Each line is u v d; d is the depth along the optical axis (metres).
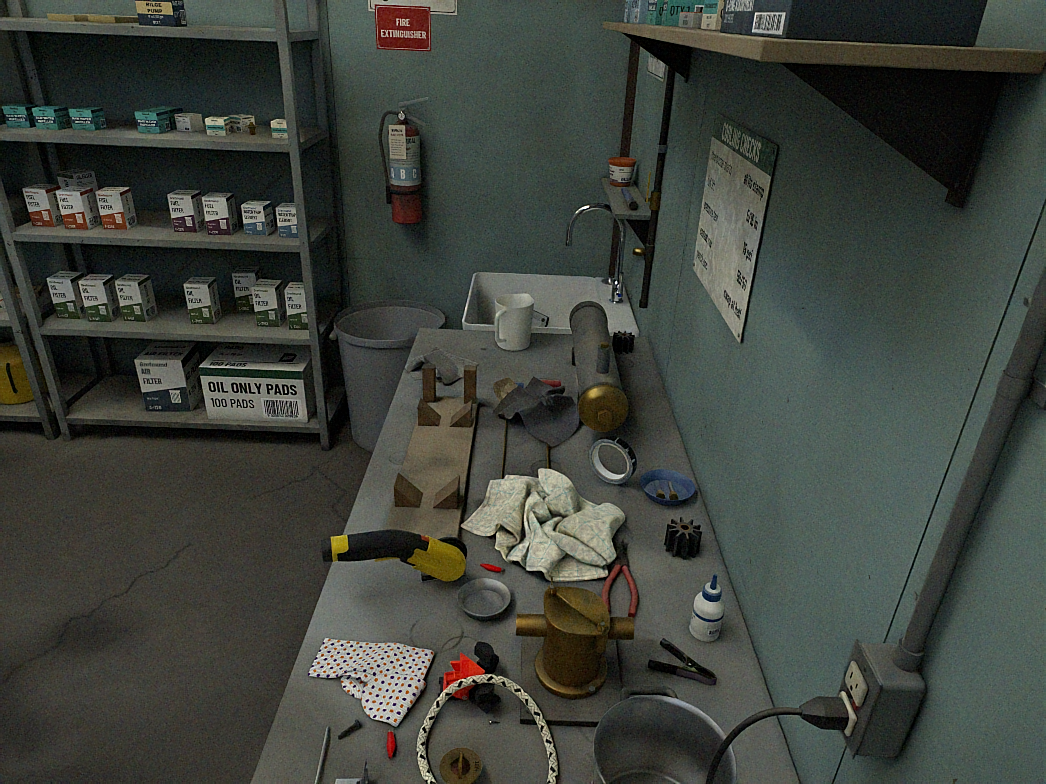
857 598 0.831
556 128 3.072
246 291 3.236
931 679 0.679
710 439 1.495
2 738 1.965
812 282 0.997
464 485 1.512
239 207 3.242
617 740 0.870
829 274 0.942
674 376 1.871
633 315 2.571
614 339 2.179
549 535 1.342
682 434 1.753
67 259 3.325
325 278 3.391
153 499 2.926
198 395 3.402
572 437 1.731
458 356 2.112
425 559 1.215
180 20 2.645
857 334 0.856
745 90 1.346
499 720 1.031
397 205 3.091
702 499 1.528
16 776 1.871
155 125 2.764
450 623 1.191
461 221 3.260
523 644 1.141
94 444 3.267
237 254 3.342
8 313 3.002
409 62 2.961
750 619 1.200
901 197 0.768
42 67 2.986
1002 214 0.603
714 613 1.147
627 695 0.886
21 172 3.182
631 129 2.843
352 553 1.165
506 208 3.230
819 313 0.969
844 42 0.551
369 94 3.019
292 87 2.591
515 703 1.058
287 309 3.073
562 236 3.286
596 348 1.850
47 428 3.256
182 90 3.020
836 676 0.876
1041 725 0.536
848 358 0.878
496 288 2.950
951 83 0.615
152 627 2.331
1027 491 0.561
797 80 1.083
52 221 2.933
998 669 0.586
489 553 1.349
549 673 1.067
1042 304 0.522
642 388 1.975
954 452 0.659
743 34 0.689
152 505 2.891
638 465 1.634
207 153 3.136
